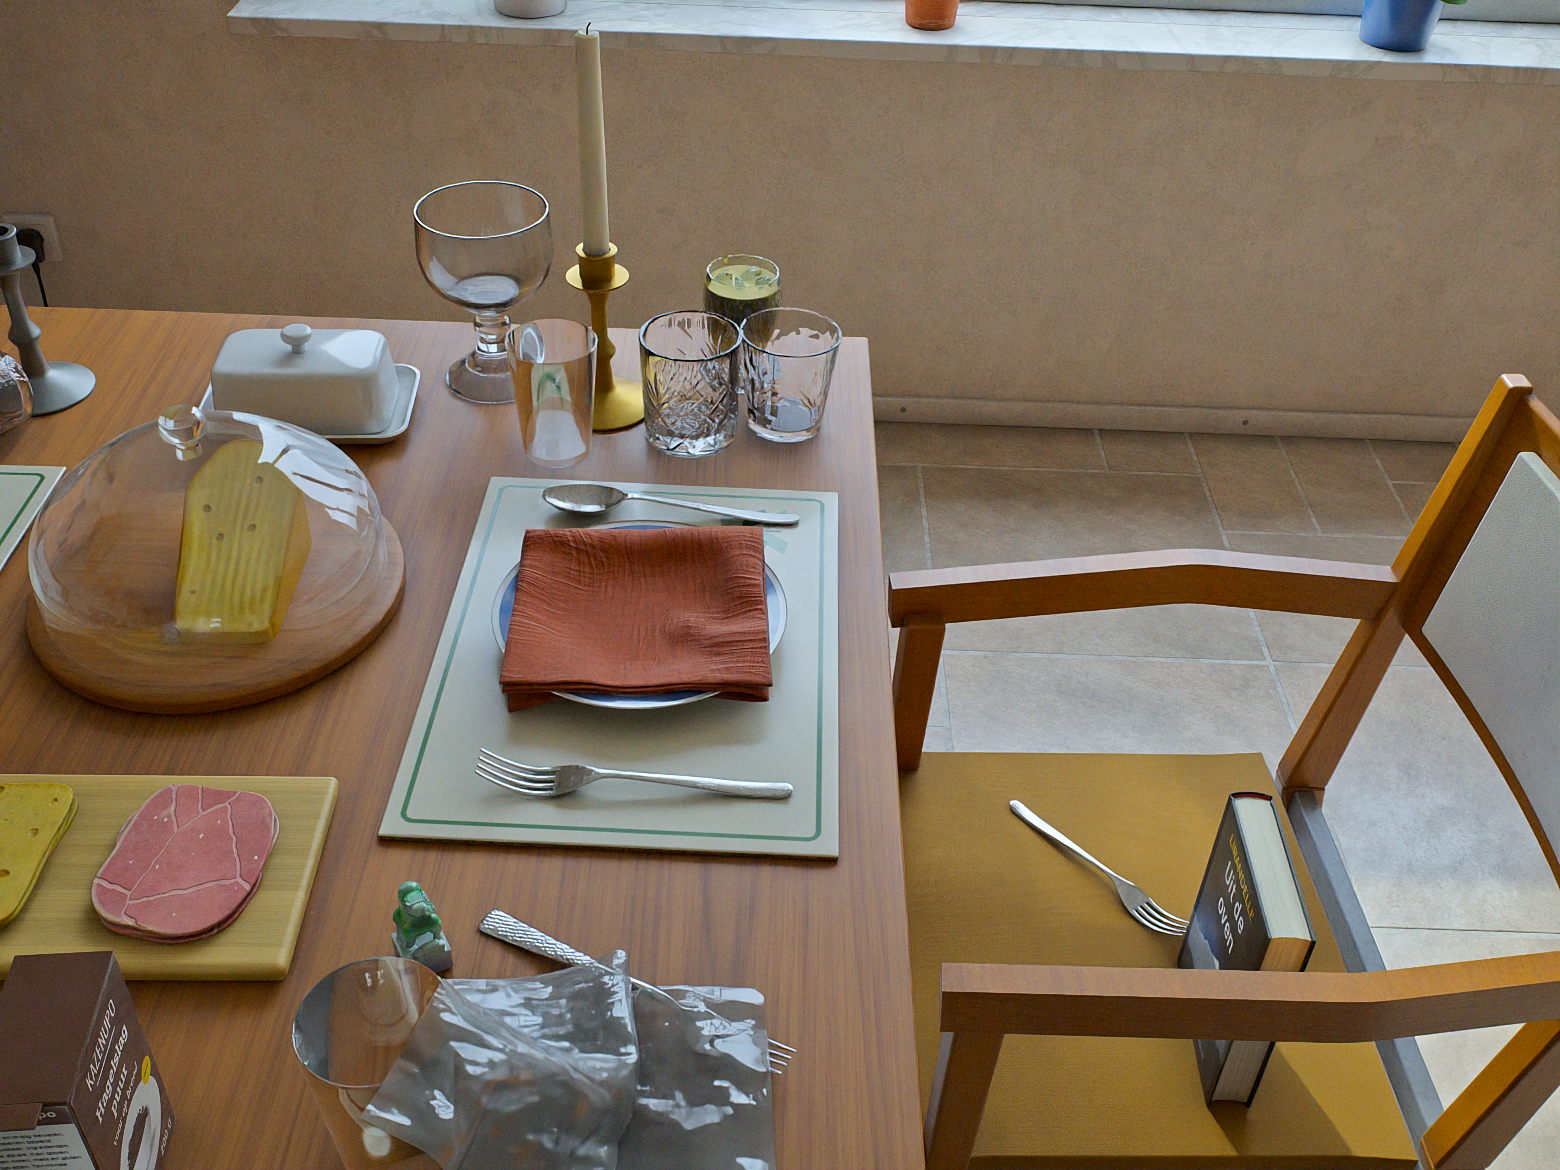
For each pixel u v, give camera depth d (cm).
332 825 94.1
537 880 91.2
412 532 118.1
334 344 128.2
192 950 84.7
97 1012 67.4
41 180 249.2
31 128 243.7
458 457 126.4
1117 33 226.4
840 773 99.2
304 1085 79.8
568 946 86.8
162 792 92.7
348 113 241.4
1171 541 248.8
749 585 109.5
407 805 95.0
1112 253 254.6
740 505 121.6
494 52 235.1
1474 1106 109.1
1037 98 238.4
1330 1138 112.5
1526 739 115.5
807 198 249.3
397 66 236.6
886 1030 83.8
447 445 127.8
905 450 267.4
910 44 220.5
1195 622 232.5
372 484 123.0
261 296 261.8
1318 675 223.7
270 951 84.8
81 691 101.5
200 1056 81.0
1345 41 227.2
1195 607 235.4
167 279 260.0
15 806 91.0
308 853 90.5
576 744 99.7
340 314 263.8
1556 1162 162.6
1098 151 243.6
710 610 109.3
